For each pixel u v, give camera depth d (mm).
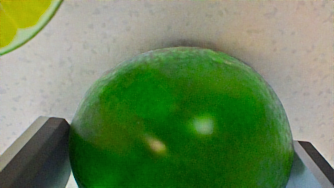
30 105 131
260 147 81
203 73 83
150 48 118
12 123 136
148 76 84
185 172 77
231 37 115
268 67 121
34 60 121
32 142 88
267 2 109
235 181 79
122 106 82
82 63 121
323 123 134
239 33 115
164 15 112
